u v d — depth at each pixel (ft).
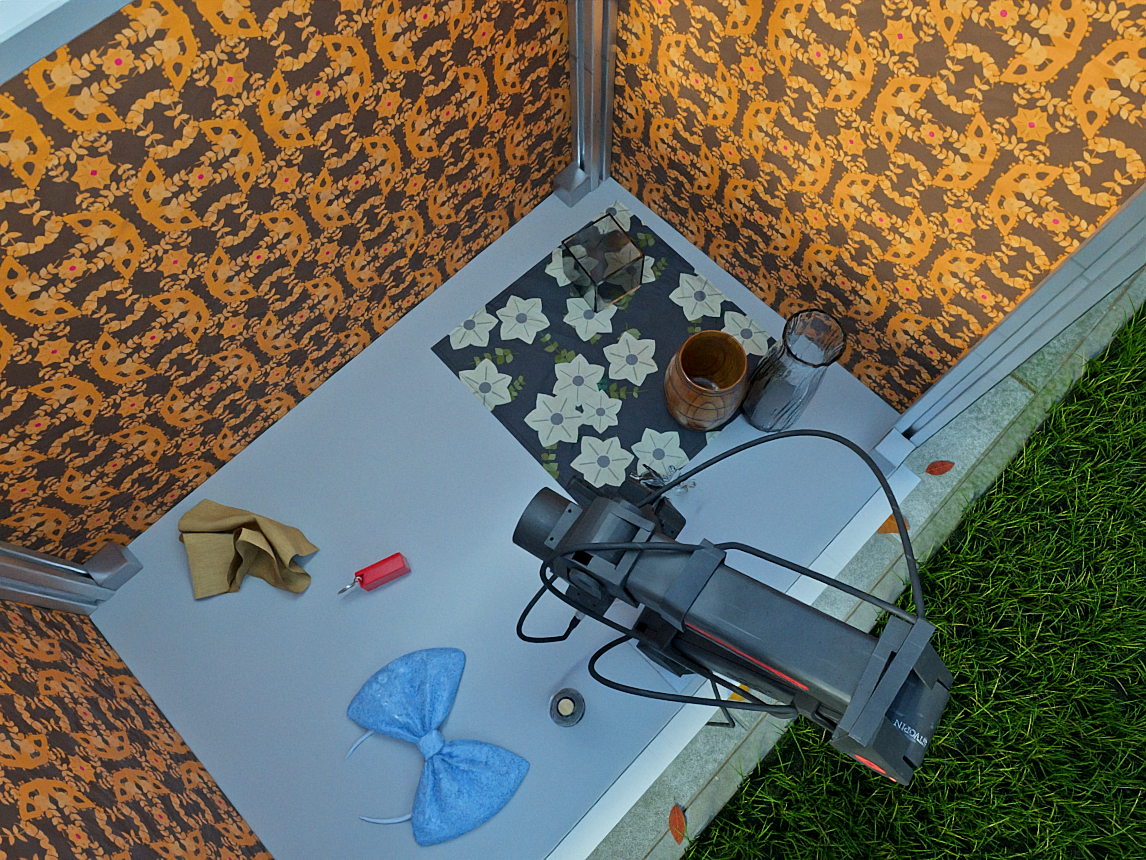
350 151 2.542
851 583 5.403
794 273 3.187
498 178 3.288
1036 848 4.848
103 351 2.358
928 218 2.454
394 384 3.379
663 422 3.314
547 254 3.598
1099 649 5.252
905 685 1.884
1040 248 2.223
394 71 2.443
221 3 1.882
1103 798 4.827
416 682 2.908
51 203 1.914
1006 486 5.513
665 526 2.658
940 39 2.006
